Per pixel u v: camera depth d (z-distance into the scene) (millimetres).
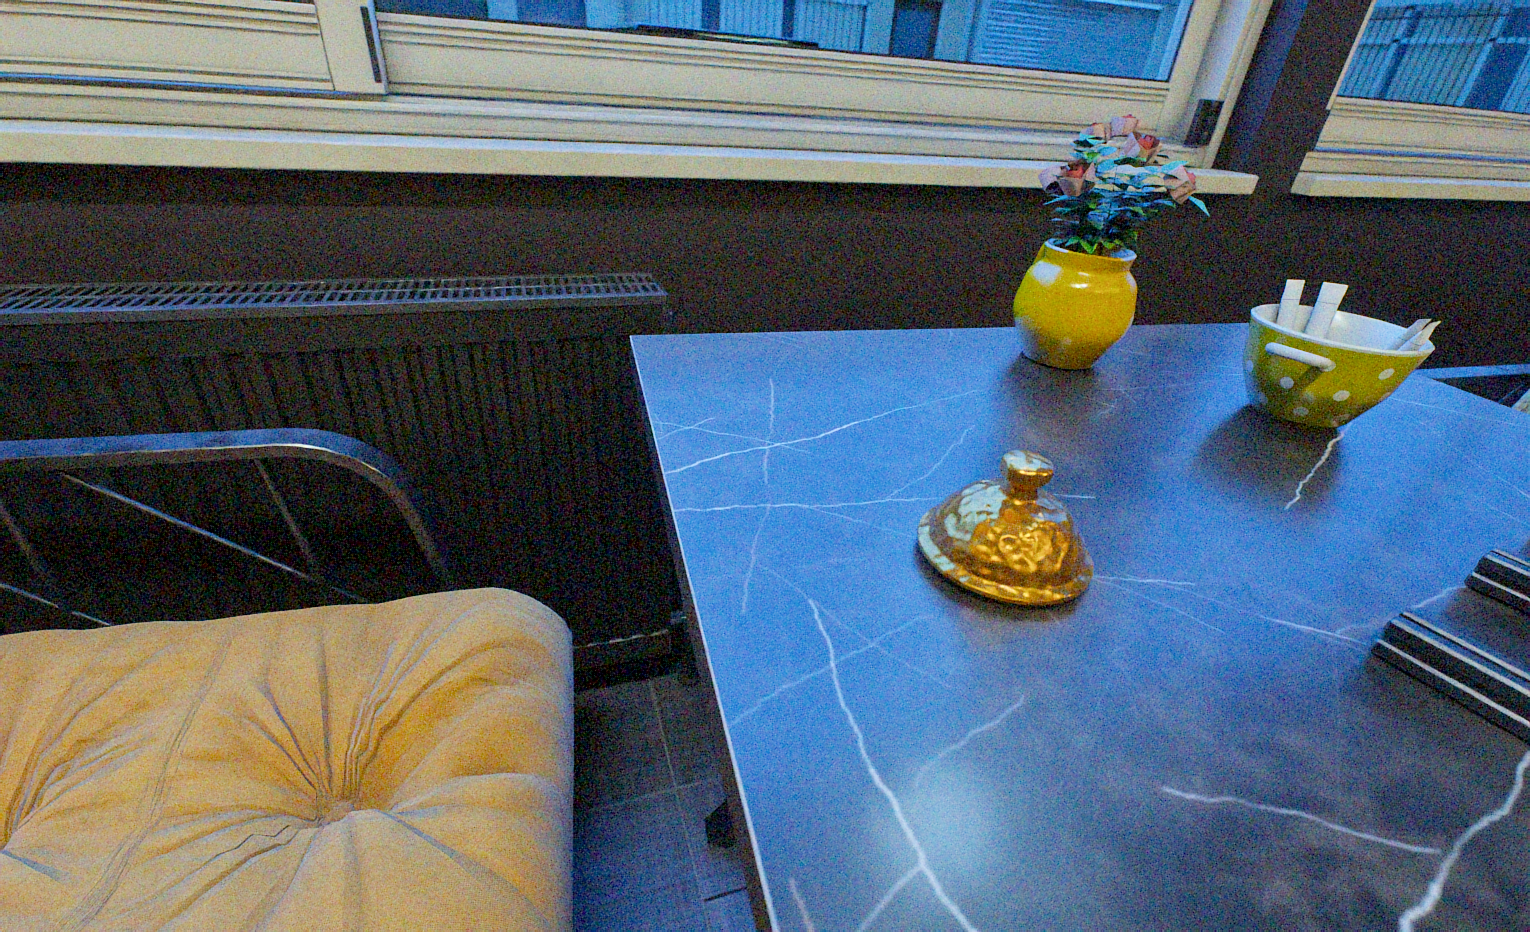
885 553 351
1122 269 557
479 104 828
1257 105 1105
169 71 717
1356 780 247
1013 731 257
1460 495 446
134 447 598
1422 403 591
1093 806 232
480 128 823
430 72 818
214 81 729
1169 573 351
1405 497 439
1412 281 1424
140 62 707
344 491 806
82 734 522
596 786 1018
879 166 905
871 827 220
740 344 609
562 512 910
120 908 423
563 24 838
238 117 748
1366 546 385
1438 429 542
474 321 749
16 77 694
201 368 695
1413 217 1327
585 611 1007
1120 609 323
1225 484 439
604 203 854
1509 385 1761
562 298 765
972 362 608
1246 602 334
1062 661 291
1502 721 271
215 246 750
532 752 567
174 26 701
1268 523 400
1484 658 281
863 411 502
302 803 534
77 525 734
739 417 480
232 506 768
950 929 194
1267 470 460
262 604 846
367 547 851
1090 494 417
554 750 588
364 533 841
